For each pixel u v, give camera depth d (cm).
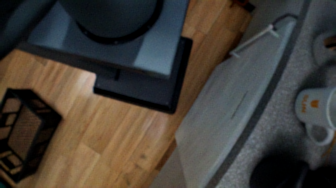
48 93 124.6
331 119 27.6
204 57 124.5
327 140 24.6
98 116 124.0
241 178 32.7
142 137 123.7
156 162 123.3
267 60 43.9
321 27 33.2
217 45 124.6
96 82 98.8
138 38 28.5
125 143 123.6
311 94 28.3
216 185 32.9
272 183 24.8
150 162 123.3
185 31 124.8
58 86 124.6
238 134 39.4
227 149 39.4
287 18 52.8
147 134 123.7
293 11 50.2
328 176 29.8
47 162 123.6
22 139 124.0
